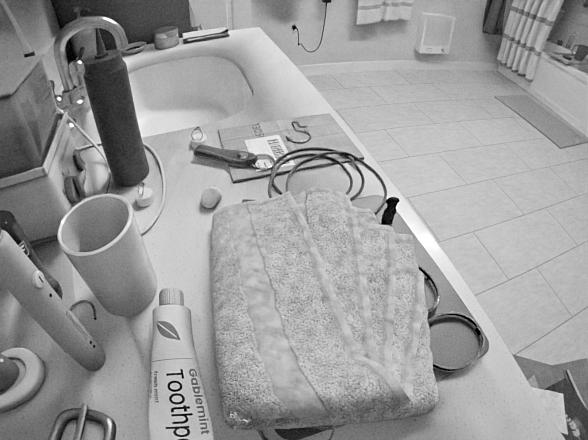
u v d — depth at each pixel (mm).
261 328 263
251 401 218
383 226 359
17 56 520
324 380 222
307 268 309
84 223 289
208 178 453
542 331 1236
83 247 294
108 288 274
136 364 278
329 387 218
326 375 226
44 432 224
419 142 2143
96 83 332
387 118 2331
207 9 2023
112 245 249
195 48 829
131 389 261
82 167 405
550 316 1284
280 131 527
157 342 267
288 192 392
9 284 173
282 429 248
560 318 1274
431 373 262
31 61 296
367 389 217
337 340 260
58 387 251
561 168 2079
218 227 364
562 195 1867
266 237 336
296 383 222
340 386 218
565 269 1463
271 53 776
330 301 287
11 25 512
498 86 2980
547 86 2740
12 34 511
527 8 2571
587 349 1161
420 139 2169
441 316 320
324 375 226
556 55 2499
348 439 244
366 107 2425
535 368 1123
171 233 386
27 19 571
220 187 442
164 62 832
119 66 341
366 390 217
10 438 219
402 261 338
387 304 296
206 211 412
